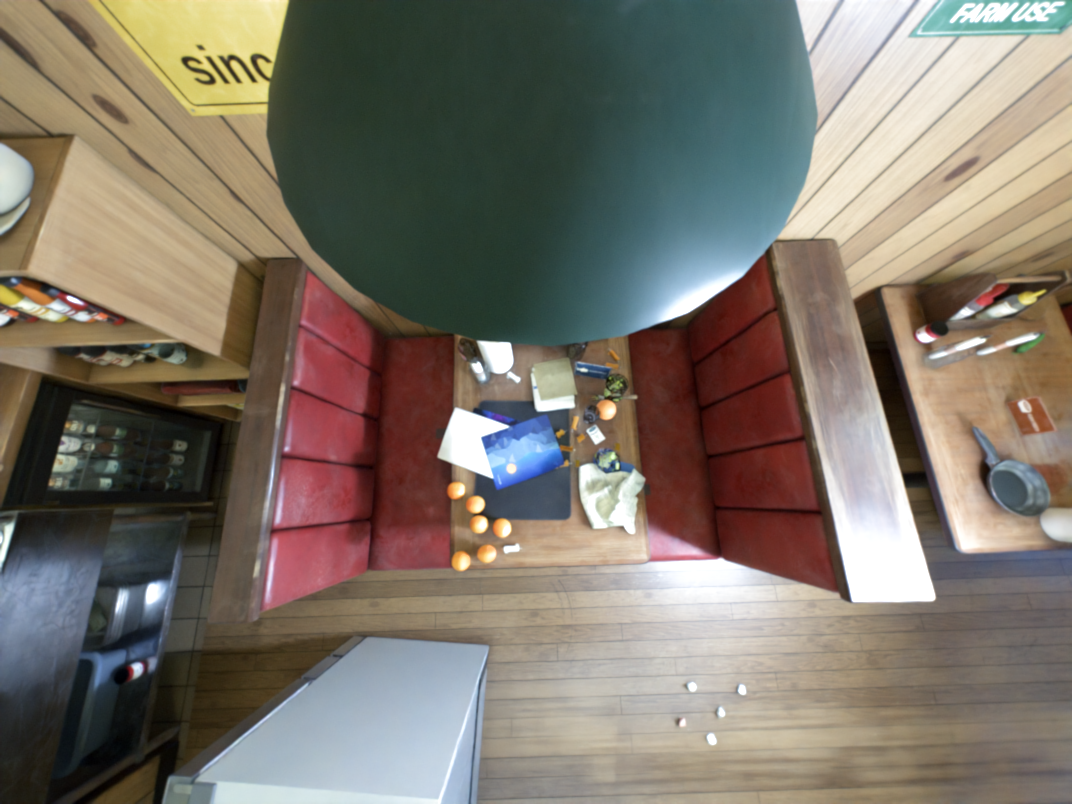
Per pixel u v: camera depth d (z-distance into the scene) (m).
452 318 0.193
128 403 1.645
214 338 1.183
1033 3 0.663
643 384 1.788
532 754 1.799
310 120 0.180
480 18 0.136
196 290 1.125
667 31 0.141
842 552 1.017
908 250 1.355
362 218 0.182
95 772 1.626
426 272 0.183
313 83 0.172
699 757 1.789
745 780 1.764
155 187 0.983
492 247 0.171
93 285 0.860
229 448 2.189
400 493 1.669
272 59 0.708
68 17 0.639
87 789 1.452
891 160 0.976
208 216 1.087
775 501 1.251
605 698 1.854
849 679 1.862
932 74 0.774
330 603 1.975
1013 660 1.875
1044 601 1.940
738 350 1.436
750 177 0.181
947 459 1.391
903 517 1.038
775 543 1.253
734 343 1.461
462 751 1.322
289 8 0.188
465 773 1.421
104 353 1.326
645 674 1.878
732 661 1.888
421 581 1.997
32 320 1.087
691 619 1.937
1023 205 1.152
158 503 1.805
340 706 1.301
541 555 1.323
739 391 1.455
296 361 1.226
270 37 0.675
